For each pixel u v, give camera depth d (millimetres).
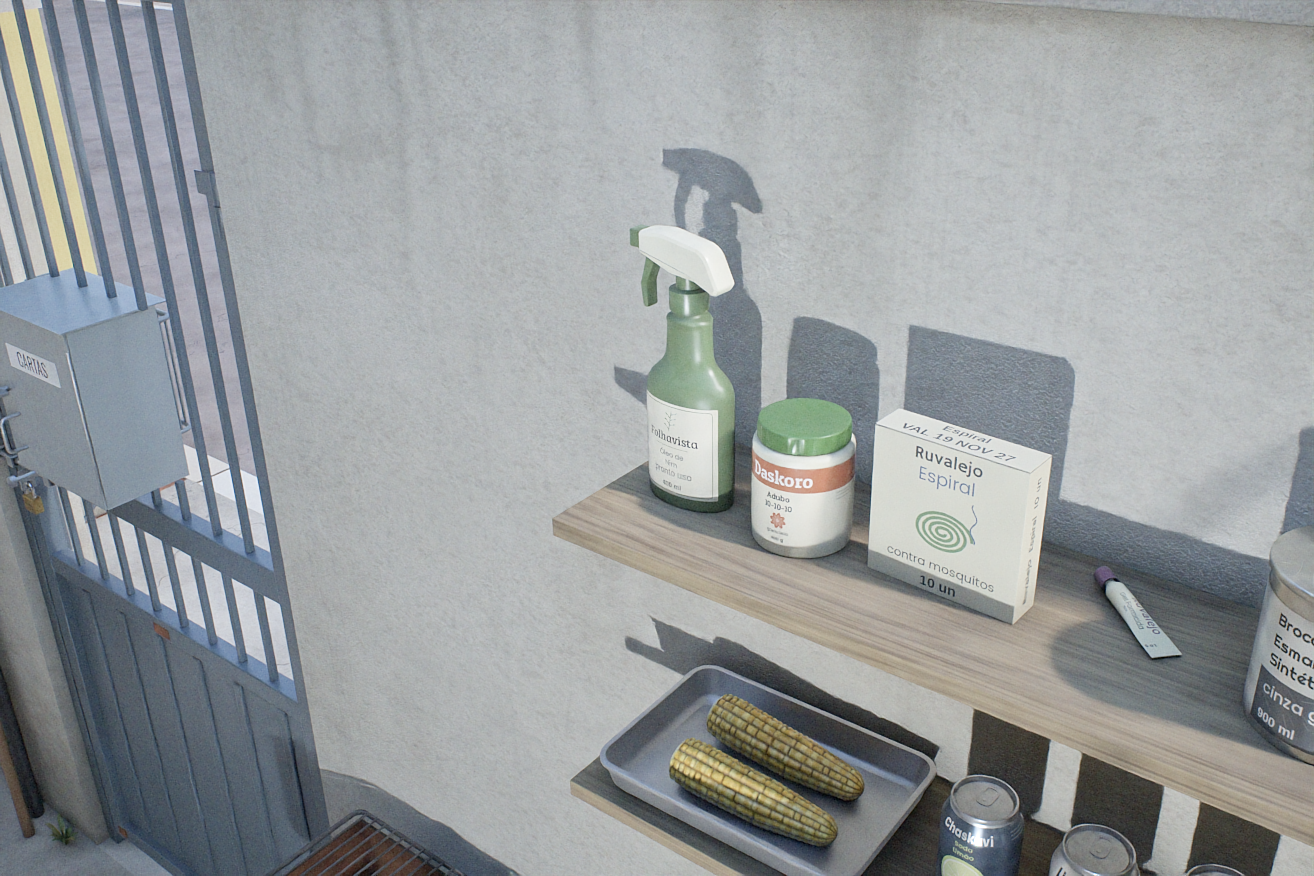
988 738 1160
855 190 1041
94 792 2819
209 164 1665
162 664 2381
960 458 919
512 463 1447
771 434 995
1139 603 942
